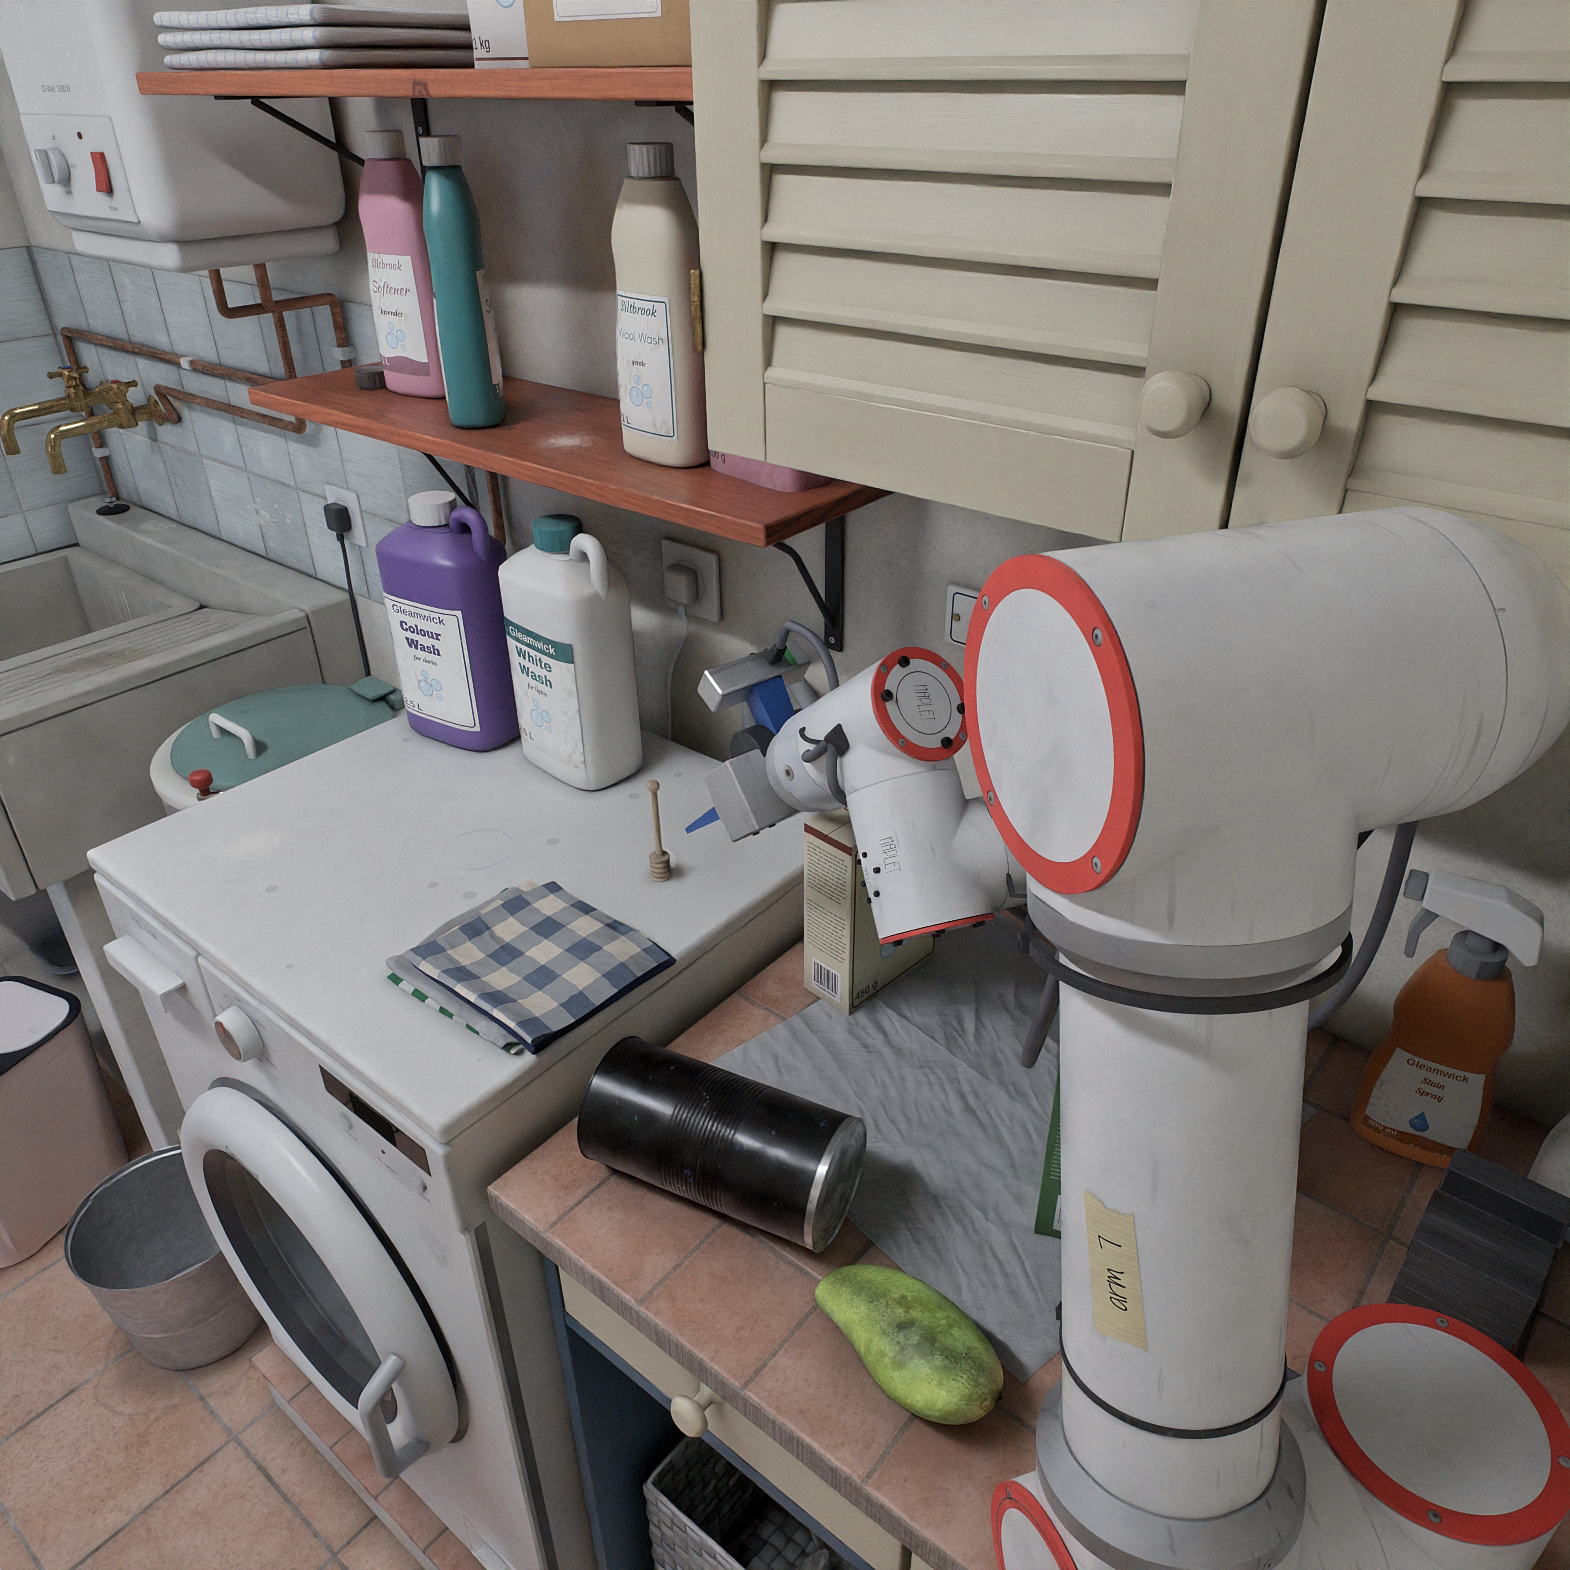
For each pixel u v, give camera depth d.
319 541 1.891
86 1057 1.952
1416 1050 0.914
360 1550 1.553
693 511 1.009
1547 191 0.496
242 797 1.316
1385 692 0.374
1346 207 0.544
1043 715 0.400
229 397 1.887
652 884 1.171
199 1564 1.539
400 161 1.231
